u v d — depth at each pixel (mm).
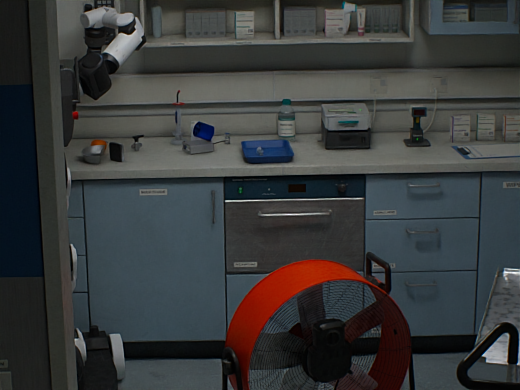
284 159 5522
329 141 5709
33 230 2706
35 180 2675
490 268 5587
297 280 4614
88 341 5525
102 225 5608
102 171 5518
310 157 5606
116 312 5719
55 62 2695
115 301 5704
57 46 2732
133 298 5697
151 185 5548
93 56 5045
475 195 5498
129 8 5916
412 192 5506
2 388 2802
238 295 5672
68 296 2841
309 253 5603
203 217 5578
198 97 5978
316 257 5607
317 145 5807
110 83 5126
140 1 5665
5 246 2719
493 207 5509
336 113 5698
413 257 5588
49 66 2601
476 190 5491
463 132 5776
